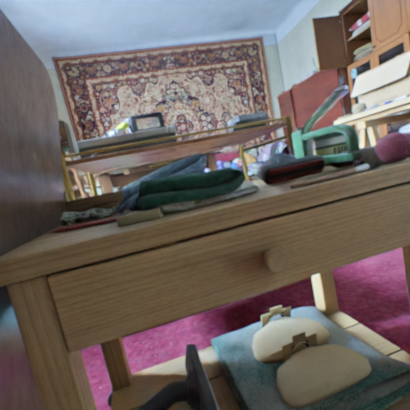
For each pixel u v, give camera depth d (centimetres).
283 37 555.5
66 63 489.3
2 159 37.4
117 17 427.0
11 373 37.0
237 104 568.4
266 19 527.9
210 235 37.6
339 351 56.4
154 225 35.6
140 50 516.8
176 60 533.3
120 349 68.1
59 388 34.8
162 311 36.5
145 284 35.7
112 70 507.8
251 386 56.9
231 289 38.6
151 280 35.9
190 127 548.0
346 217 42.3
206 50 545.7
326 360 54.5
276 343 64.6
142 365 94.9
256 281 39.4
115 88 510.9
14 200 40.3
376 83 171.4
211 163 175.9
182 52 535.2
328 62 359.9
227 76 559.1
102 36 469.9
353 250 43.0
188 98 543.5
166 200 40.0
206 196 41.3
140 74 519.2
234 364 64.1
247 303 122.4
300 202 40.3
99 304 34.5
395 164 46.1
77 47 487.7
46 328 34.0
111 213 57.8
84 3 382.0
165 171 49.5
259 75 575.1
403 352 62.3
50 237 43.9
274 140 99.3
